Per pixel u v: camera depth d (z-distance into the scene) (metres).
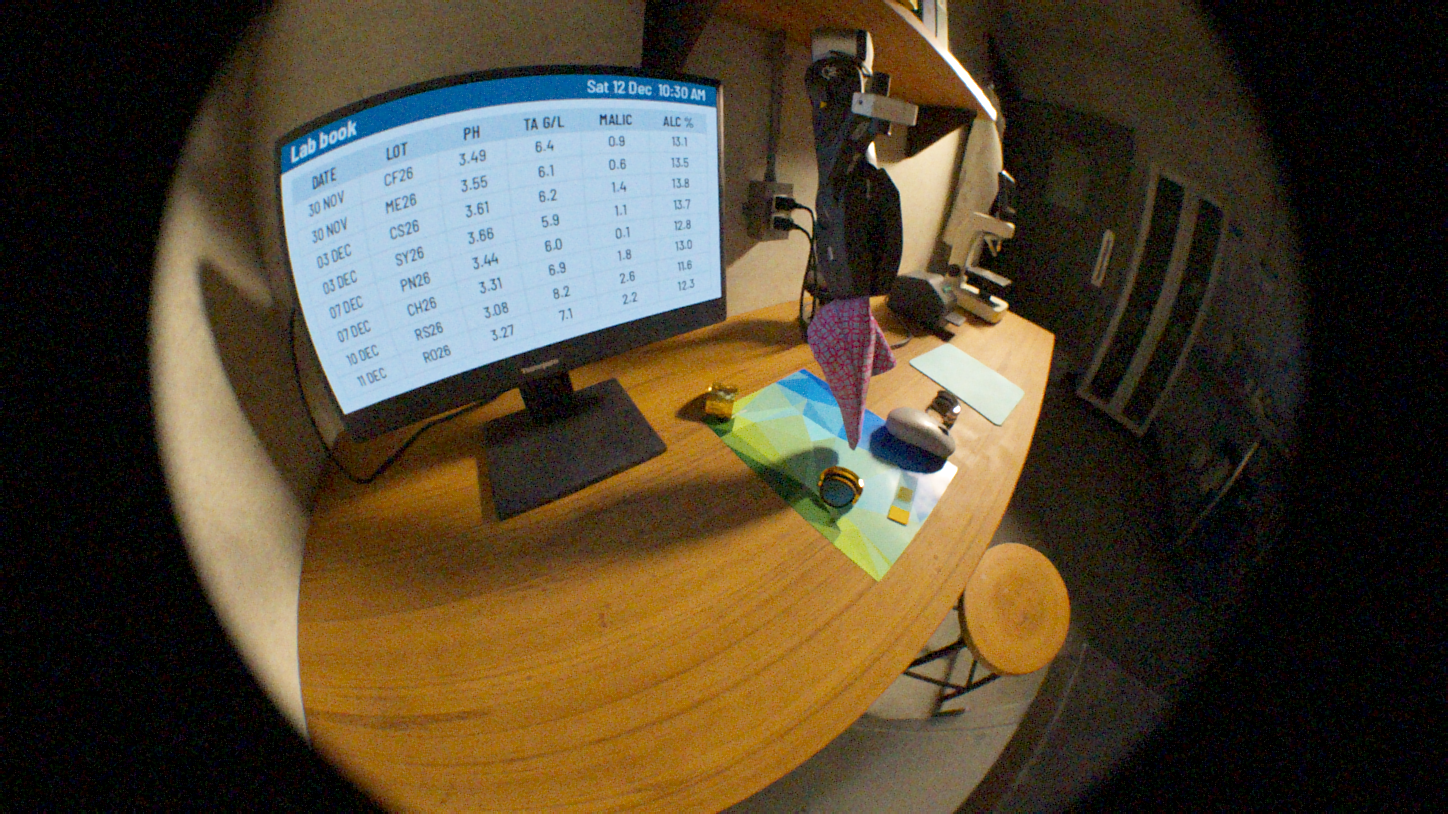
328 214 0.116
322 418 0.244
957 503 0.306
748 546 0.278
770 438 0.408
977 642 0.308
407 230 0.178
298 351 0.199
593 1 0.276
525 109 0.207
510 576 0.213
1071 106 1.108
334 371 0.152
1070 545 0.720
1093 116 0.929
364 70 0.132
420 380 0.220
